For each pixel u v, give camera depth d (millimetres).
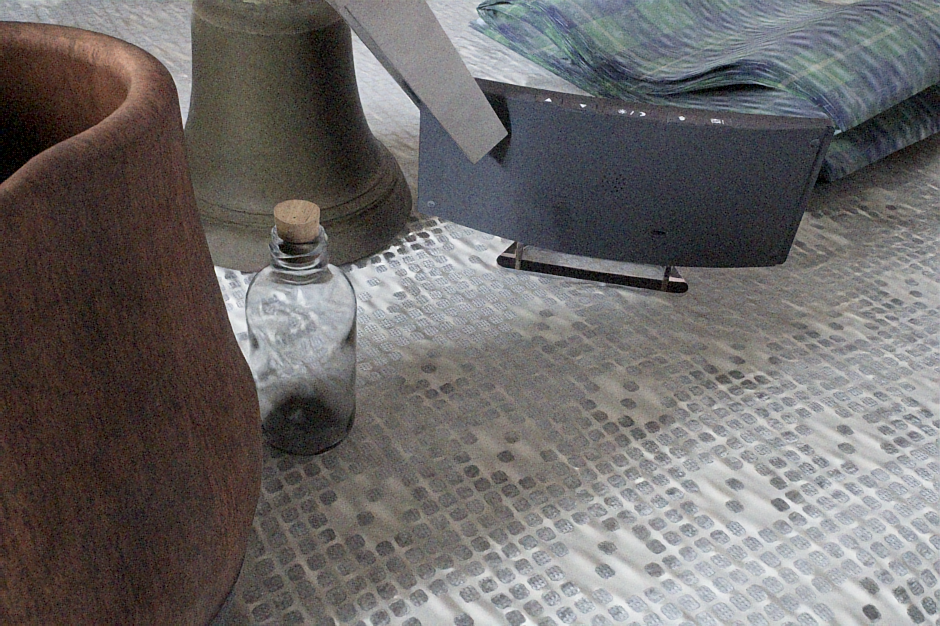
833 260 499
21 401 184
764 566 336
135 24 671
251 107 427
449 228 507
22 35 234
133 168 187
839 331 446
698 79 572
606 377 408
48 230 169
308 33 417
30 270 169
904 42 548
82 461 198
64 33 232
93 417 197
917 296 490
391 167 492
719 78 548
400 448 366
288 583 314
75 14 698
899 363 429
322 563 331
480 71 676
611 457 371
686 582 337
